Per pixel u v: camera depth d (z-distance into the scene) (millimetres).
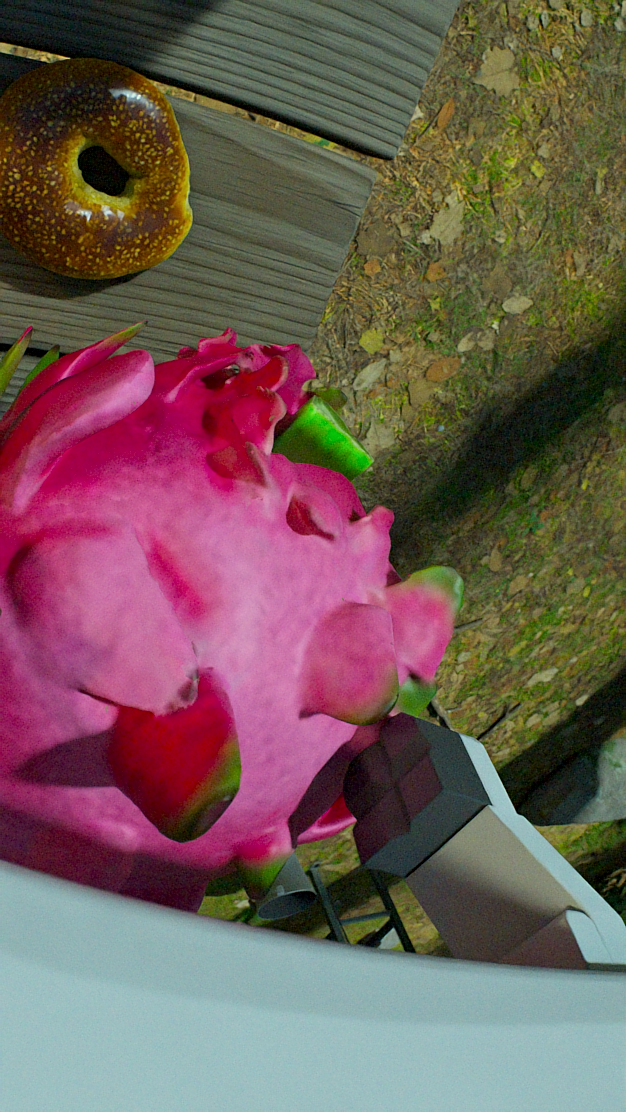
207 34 249
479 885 82
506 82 954
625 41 945
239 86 269
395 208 1056
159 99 245
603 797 2675
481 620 1844
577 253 1213
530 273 1215
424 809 82
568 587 1907
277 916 2264
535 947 70
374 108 293
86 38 234
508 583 1794
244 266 328
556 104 1001
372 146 306
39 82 221
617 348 1402
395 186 1031
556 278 1239
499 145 1029
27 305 303
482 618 1849
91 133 244
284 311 351
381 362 1241
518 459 1516
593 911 73
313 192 314
